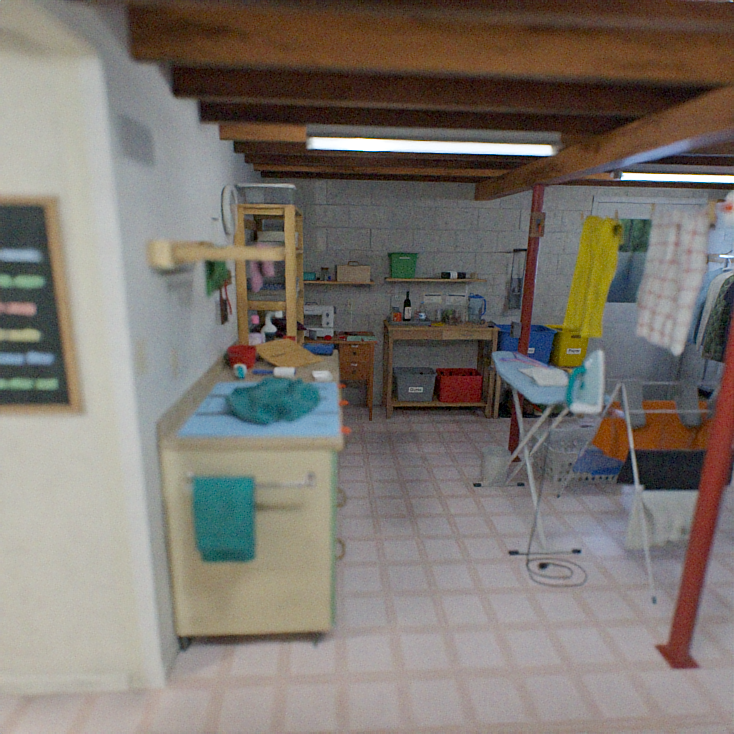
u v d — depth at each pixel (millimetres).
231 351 2652
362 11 1160
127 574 1671
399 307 4734
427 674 1867
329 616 1939
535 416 4650
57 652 1729
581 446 3673
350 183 4434
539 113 2357
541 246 4678
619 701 1771
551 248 4688
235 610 1906
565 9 1166
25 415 1516
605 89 1971
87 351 1480
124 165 1449
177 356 1933
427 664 1912
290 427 1855
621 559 2574
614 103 1986
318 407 2063
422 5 1146
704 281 4070
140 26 1470
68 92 1311
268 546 1847
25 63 1289
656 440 2629
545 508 3059
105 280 1434
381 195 4476
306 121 2302
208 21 1478
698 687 1833
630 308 4882
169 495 1772
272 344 2922
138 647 1744
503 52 1548
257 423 1887
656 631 2096
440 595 2287
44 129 1329
